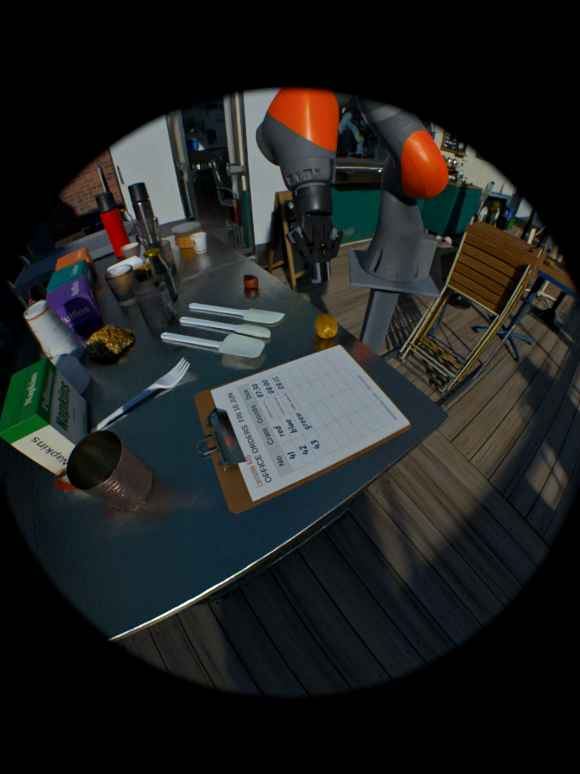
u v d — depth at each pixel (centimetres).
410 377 162.9
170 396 44.7
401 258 79.9
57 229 344.8
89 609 23.1
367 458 37.1
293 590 91.1
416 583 90.3
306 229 42.4
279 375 47.1
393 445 38.3
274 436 39.1
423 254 81.0
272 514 32.2
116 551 28.2
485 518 104.8
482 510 107.4
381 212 76.1
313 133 32.5
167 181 273.6
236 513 32.3
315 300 221.3
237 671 70.9
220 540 30.0
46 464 32.2
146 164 245.5
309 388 45.1
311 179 37.3
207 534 30.4
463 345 186.9
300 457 36.9
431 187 58.9
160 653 73.3
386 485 118.6
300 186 39.2
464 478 118.6
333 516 88.3
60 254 111.2
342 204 264.5
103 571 26.4
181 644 76.0
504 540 96.9
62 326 46.3
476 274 119.1
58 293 57.4
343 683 67.7
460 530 102.6
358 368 48.1
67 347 48.1
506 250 100.1
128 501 30.2
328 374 47.2
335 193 249.7
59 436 30.6
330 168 36.7
